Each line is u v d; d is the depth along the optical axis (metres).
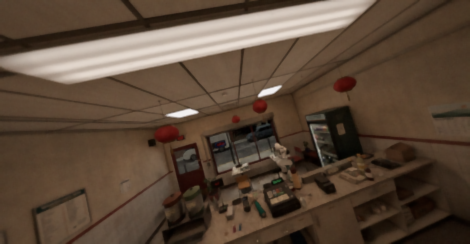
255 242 1.172
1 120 0.967
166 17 0.551
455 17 1.101
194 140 3.808
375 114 1.930
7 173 1.204
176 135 1.483
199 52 0.759
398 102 1.628
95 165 1.919
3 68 0.516
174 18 0.566
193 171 3.733
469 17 1.042
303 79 2.607
